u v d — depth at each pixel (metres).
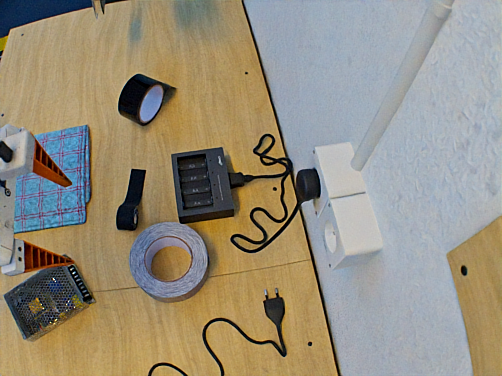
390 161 0.392
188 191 0.735
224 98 0.867
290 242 0.732
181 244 0.694
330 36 0.491
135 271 0.644
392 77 0.357
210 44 0.940
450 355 0.301
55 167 0.447
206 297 0.680
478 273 0.246
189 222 0.732
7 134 0.360
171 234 0.676
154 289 0.633
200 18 0.983
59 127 0.817
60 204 0.723
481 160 0.247
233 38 0.953
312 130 0.640
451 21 0.246
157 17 0.981
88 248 0.704
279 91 0.818
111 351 0.626
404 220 0.379
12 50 0.925
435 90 0.291
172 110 0.847
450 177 0.290
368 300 0.496
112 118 0.832
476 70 0.233
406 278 0.386
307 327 0.665
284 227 0.613
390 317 0.431
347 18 0.428
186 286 0.639
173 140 0.814
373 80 0.398
